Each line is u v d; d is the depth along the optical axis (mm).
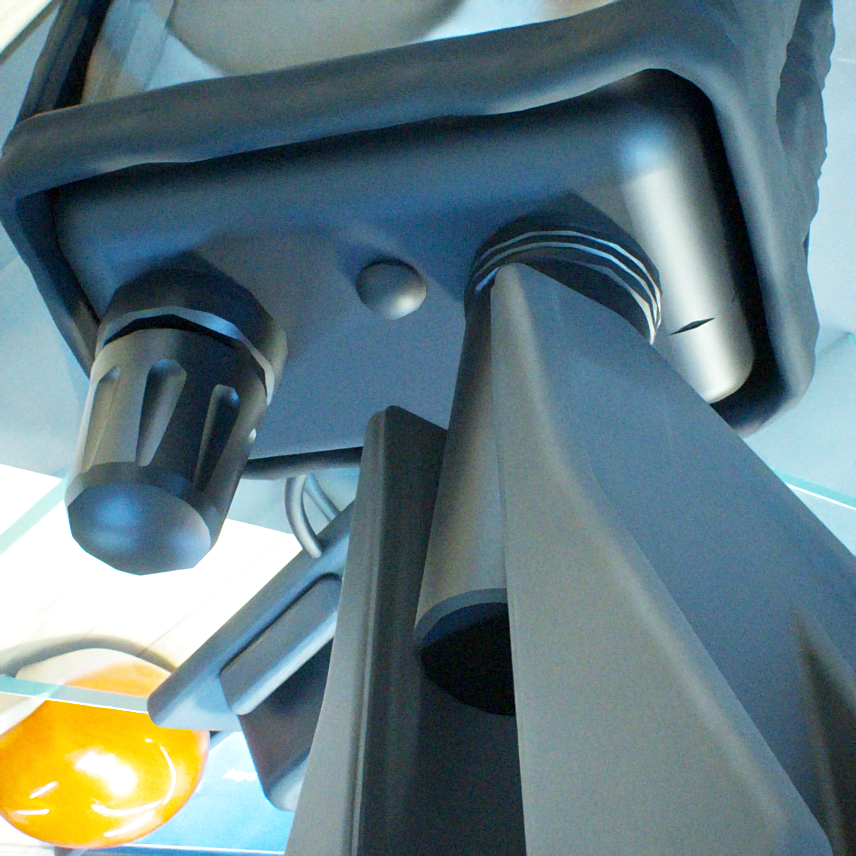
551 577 148
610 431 166
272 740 517
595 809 131
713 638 155
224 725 546
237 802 819
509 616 152
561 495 152
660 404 173
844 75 580
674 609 138
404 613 174
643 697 131
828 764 151
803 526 171
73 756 670
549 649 144
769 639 159
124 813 684
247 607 515
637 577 140
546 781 137
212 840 840
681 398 176
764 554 167
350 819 160
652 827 124
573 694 139
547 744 139
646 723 130
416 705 169
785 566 168
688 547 161
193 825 822
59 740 671
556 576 147
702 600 158
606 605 140
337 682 171
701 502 167
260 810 833
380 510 180
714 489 169
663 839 123
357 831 158
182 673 528
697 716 125
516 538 155
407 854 160
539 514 153
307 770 169
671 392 176
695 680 128
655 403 173
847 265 661
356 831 159
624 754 130
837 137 603
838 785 150
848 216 639
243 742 778
